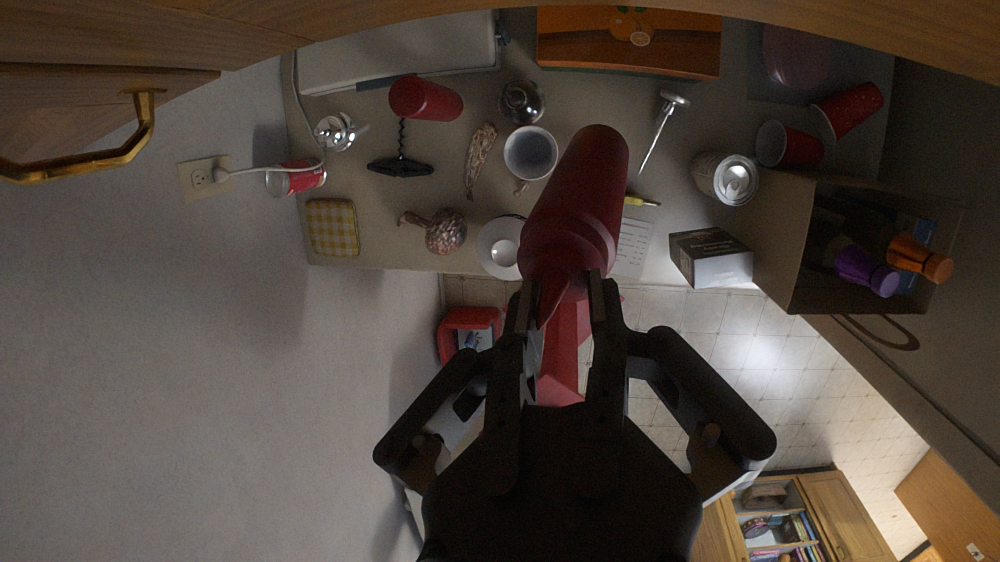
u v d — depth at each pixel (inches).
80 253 10.97
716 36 13.96
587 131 10.09
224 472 19.91
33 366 8.55
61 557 7.89
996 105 7.69
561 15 15.55
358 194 26.49
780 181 14.74
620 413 3.53
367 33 18.87
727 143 19.03
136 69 3.38
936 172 12.11
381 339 45.96
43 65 2.11
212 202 19.49
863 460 63.27
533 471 3.55
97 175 11.43
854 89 13.13
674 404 4.24
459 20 17.63
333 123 22.75
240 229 22.29
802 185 12.81
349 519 36.50
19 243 8.01
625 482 3.08
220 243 20.54
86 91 3.17
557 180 7.76
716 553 52.46
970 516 38.05
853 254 10.98
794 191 13.57
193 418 17.93
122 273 13.43
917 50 2.23
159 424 15.30
